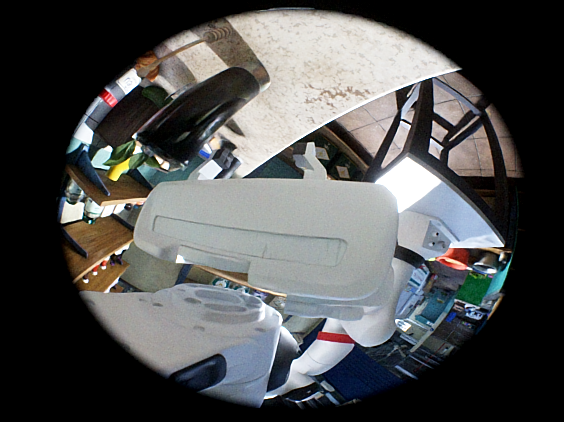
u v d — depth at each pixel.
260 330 0.067
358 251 0.072
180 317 0.053
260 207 0.092
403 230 0.357
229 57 0.116
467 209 0.201
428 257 0.320
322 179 0.101
